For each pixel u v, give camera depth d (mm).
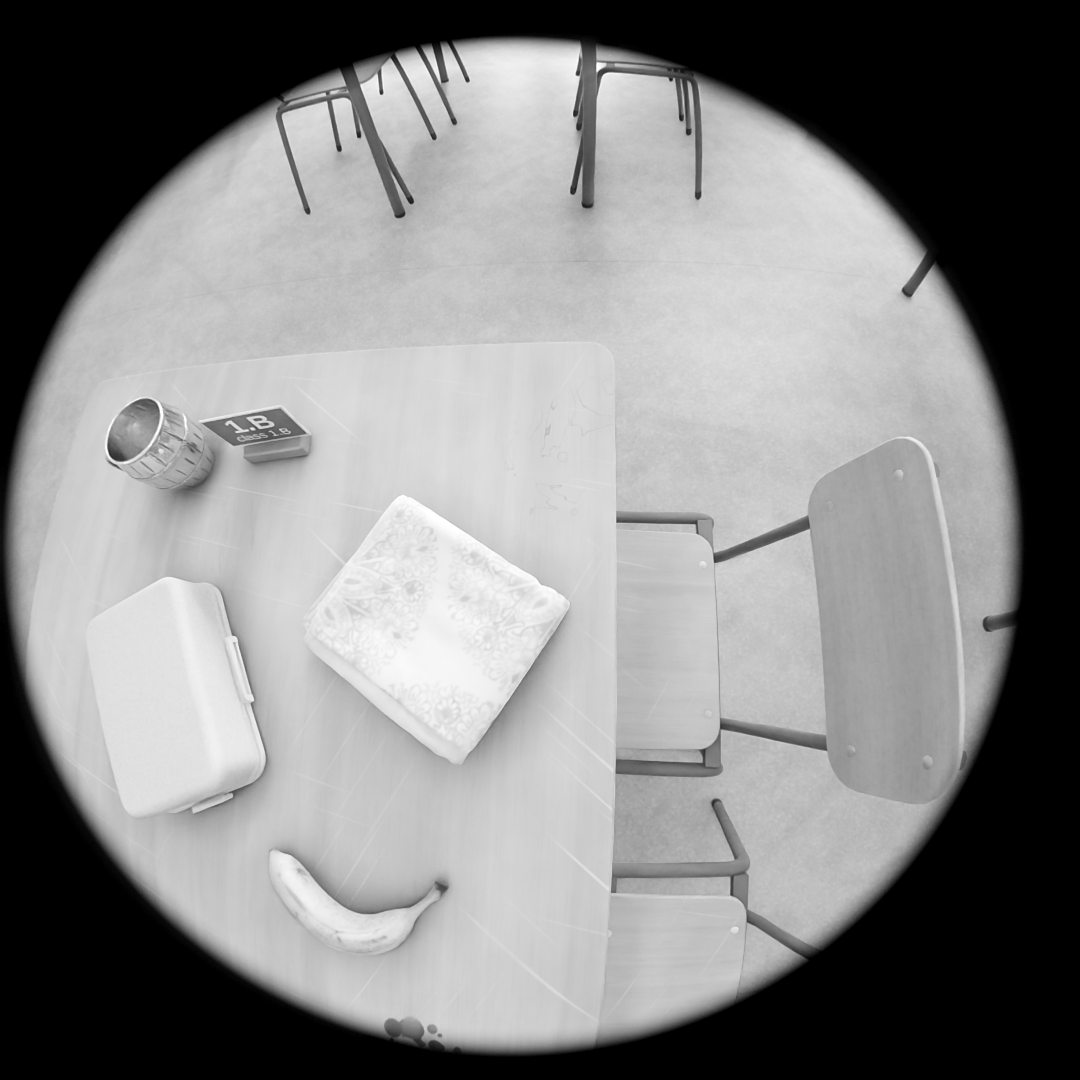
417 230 1471
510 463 487
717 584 1049
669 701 644
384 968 365
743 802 916
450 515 478
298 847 404
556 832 386
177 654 398
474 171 1533
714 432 1151
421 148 1615
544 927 364
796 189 1368
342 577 424
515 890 376
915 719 331
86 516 539
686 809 927
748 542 617
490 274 1376
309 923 351
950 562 319
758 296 1253
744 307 1247
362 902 385
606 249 1357
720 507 1097
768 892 856
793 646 991
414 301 1379
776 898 850
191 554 502
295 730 435
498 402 509
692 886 881
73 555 525
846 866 846
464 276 1385
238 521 506
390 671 397
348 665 406
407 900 382
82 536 531
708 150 1458
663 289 1292
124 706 390
